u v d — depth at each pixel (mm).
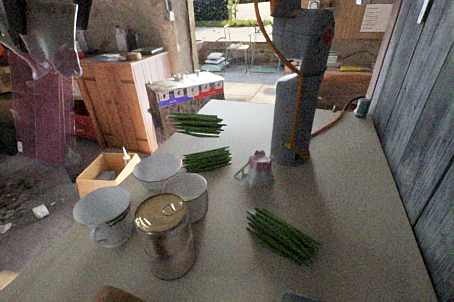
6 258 1445
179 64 2365
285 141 559
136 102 2029
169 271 350
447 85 394
